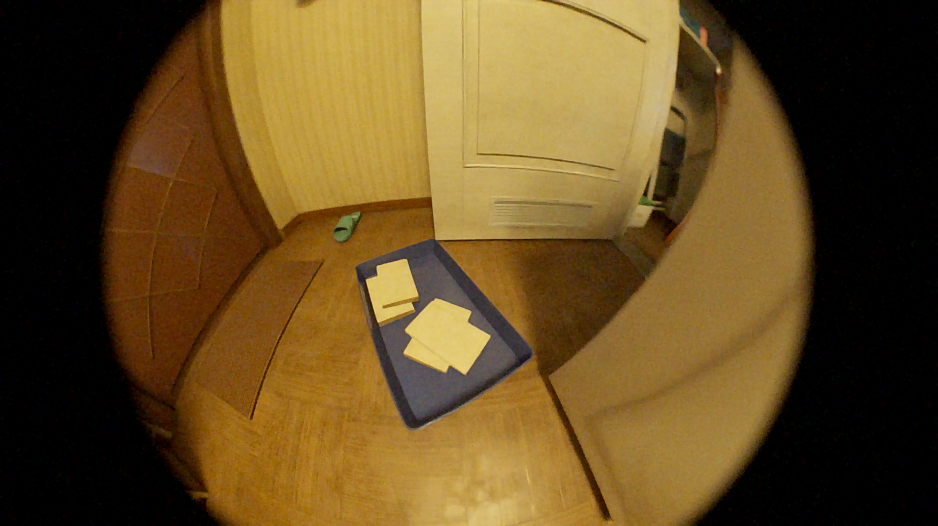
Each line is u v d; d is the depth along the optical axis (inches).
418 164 34.73
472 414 12.34
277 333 16.19
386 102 26.38
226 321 15.85
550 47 12.69
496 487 7.71
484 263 26.36
